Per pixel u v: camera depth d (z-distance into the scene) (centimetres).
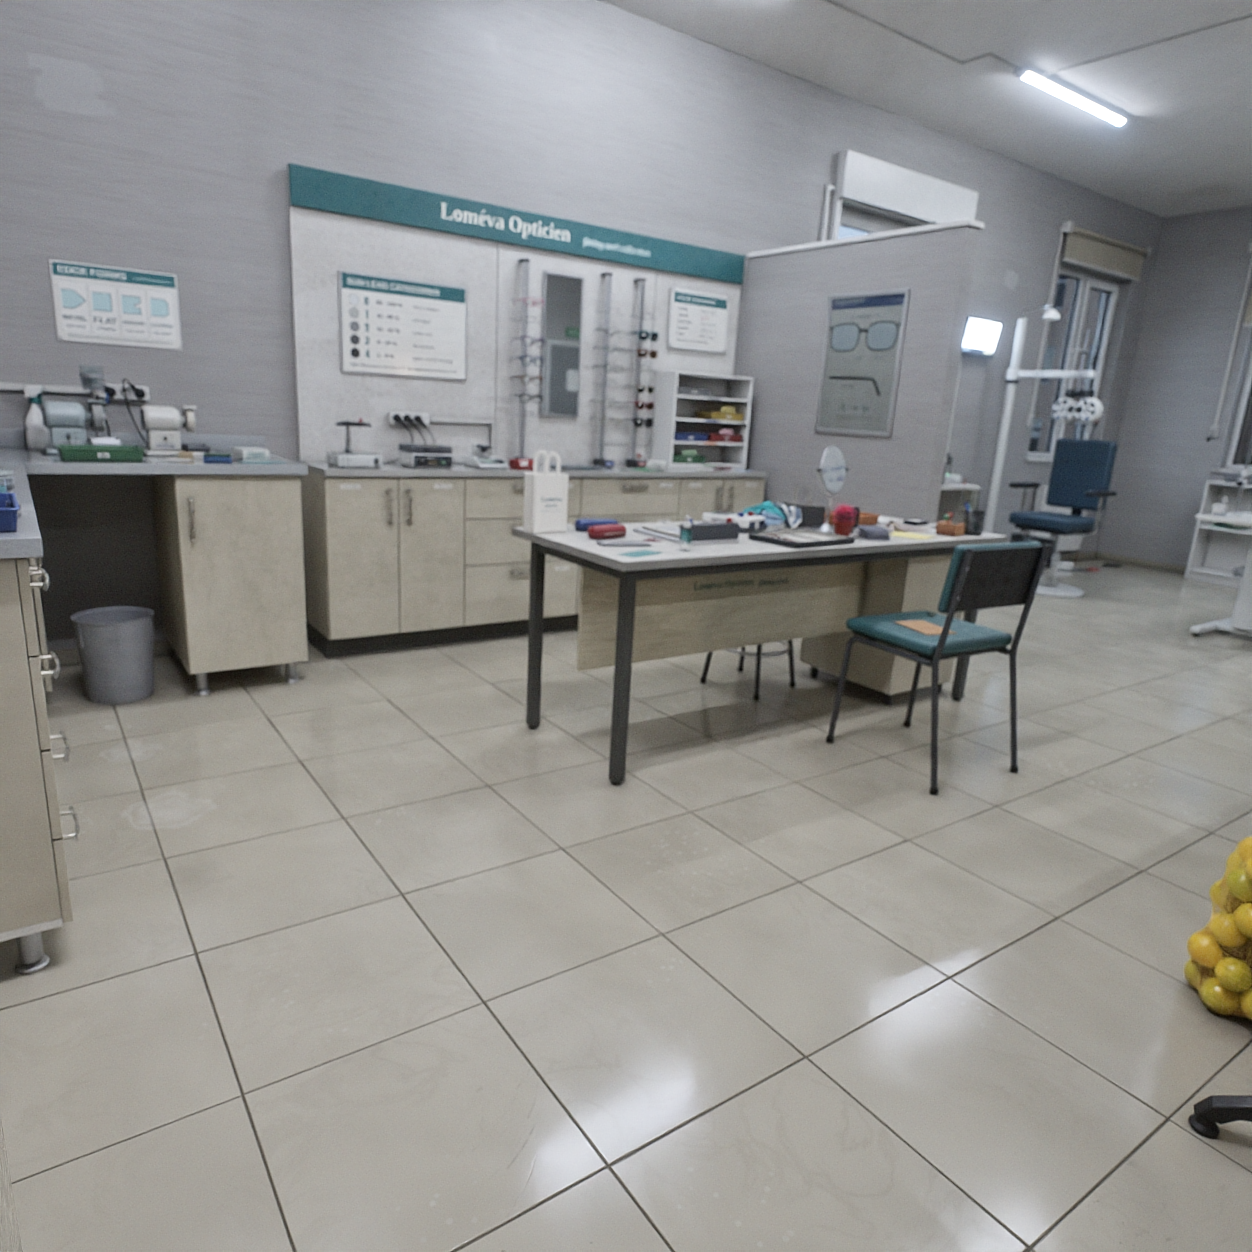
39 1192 127.9
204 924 193.5
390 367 404.4
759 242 516.7
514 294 432.0
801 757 308.7
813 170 527.1
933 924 210.2
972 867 238.5
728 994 180.5
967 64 472.2
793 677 387.6
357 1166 135.3
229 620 330.0
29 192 316.8
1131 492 818.2
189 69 335.5
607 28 429.4
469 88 398.0
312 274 376.0
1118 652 485.7
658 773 288.0
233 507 321.0
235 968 179.5
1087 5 399.5
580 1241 125.3
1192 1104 158.0
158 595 374.4
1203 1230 132.9
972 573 273.4
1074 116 540.2
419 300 404.7
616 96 440.9
